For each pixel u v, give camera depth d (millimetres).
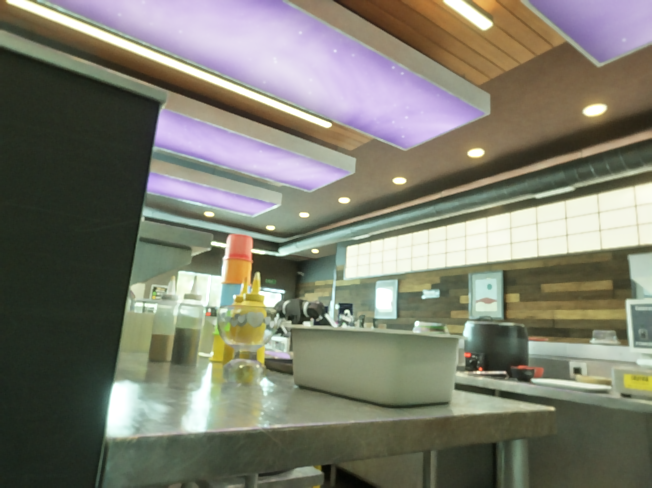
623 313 4229
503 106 3601
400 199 6163
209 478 359
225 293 1141
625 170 3887
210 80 3497
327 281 10765
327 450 427
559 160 4542
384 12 2637
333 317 8246
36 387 285
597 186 4647
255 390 628
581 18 2212
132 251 331
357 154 4750
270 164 4442
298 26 2415
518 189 4684
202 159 4438
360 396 595
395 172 5183
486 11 2436
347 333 628
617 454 2067
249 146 4042
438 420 520
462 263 5886
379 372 573
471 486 2422
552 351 2394
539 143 4200
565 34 2323
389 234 7323
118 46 3147
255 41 2566
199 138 3947
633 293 4167
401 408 558
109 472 319
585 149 4256
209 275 10690
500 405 655
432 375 606
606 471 2091
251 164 4479
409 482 2292
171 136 3947
